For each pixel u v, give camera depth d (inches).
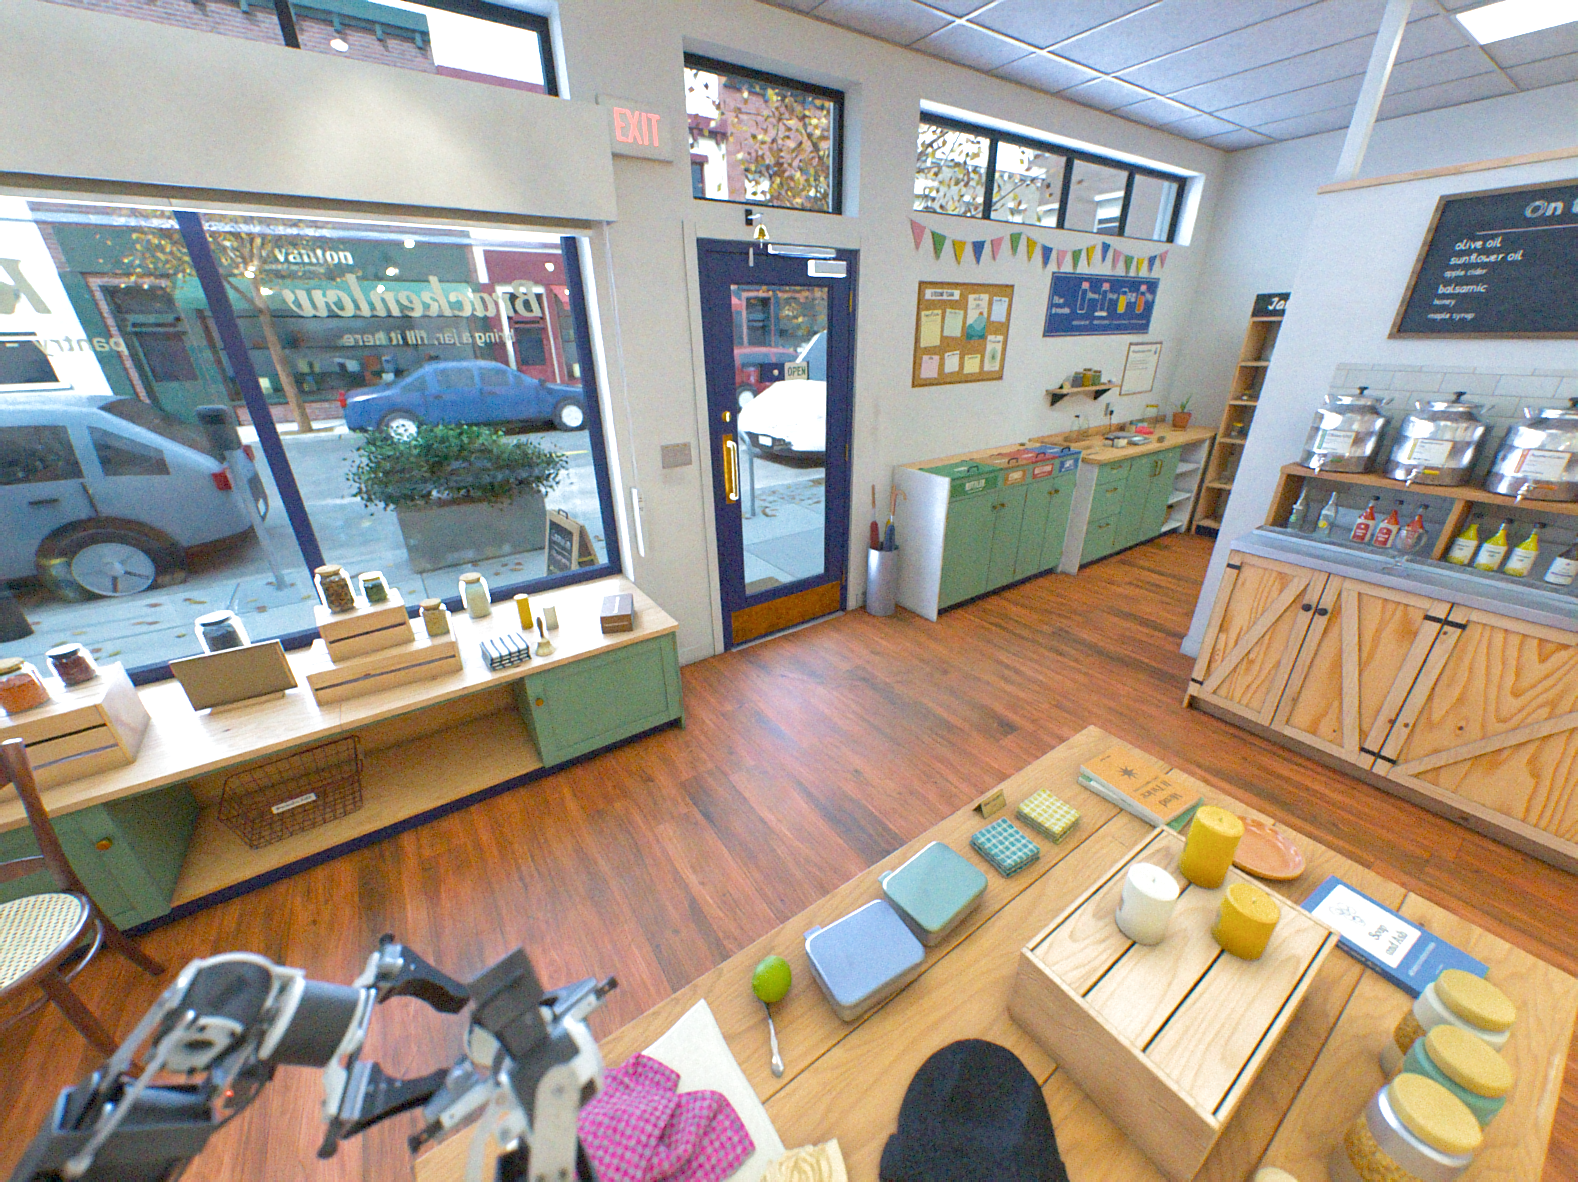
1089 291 171.83
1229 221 193.01
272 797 89.00
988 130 139.08
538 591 115.70
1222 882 37.40
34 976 52.52
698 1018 36.32
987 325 152.59
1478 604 79.09
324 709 80.45
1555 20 107.00
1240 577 102.01
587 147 86.93
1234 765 100.79
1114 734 108.84
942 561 144.80
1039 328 164.97
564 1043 17.08
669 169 98.23
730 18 95.98
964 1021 36.01
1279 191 181.33
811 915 42.65
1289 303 105.61
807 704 118.85
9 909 58.58
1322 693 96.37
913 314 137.81
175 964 71.36
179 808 83.47
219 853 81.81
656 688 105.26
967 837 48.95
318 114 70.51
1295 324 105.62
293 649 95.99
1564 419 78.27
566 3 83.63
